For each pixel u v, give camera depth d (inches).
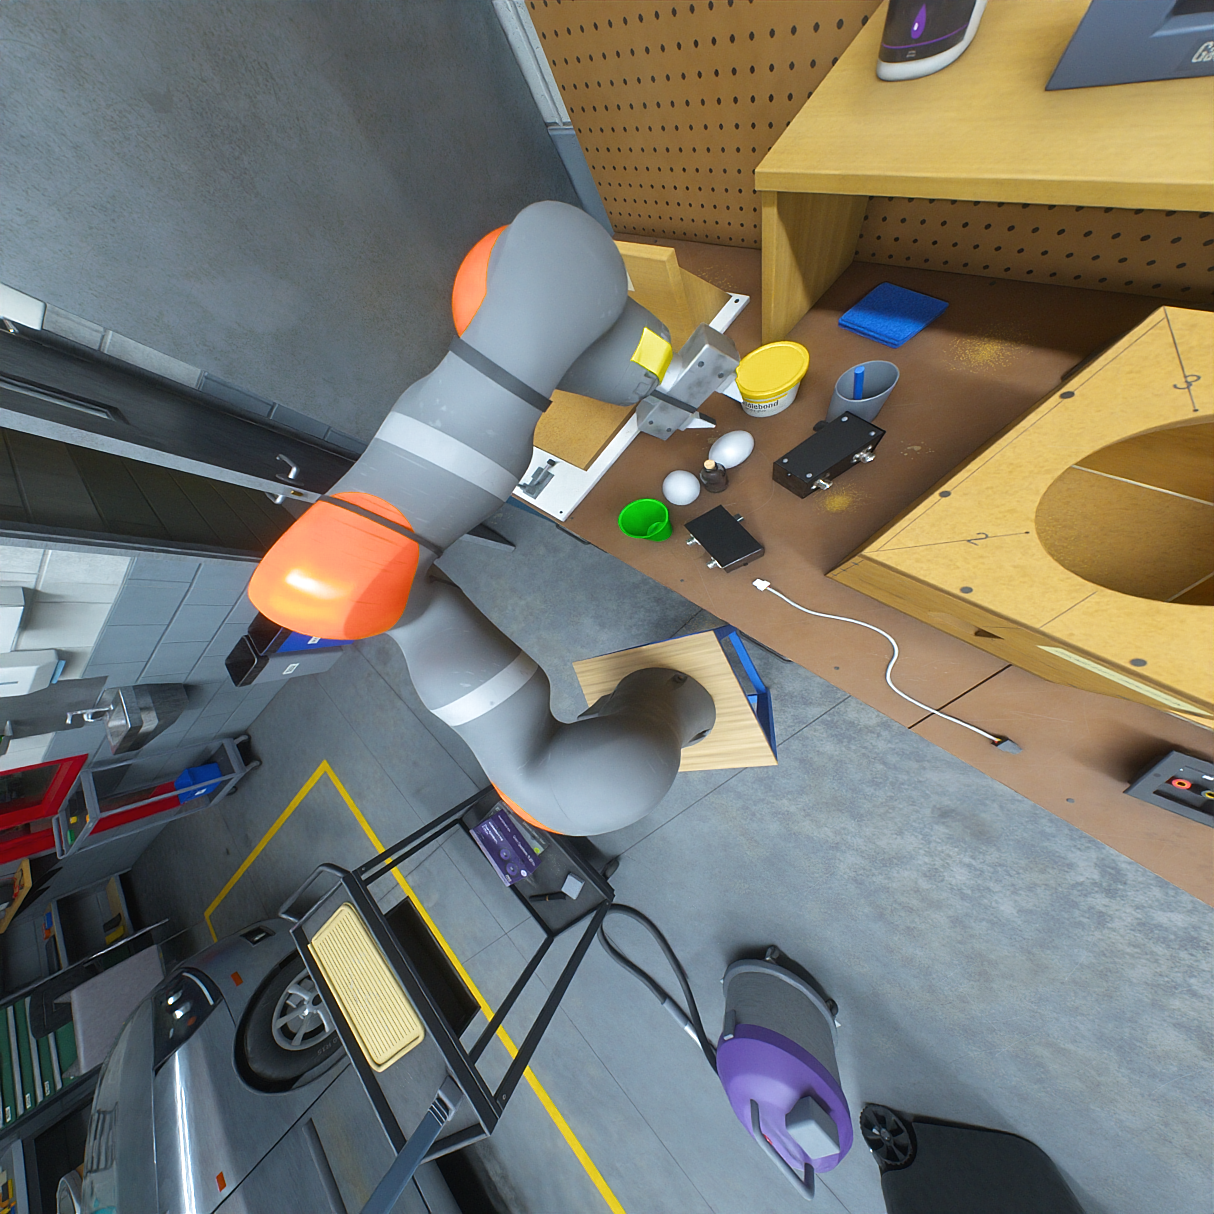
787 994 44.66
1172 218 13.51
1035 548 11.14
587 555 66.41
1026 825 40.04
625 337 12.51
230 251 19.25
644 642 60.82
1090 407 10.74
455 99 20.17
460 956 76.46
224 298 20.30
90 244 16.68
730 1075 39.11
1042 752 16.77
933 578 12.19
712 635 29.55
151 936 155.44
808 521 21.40
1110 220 14.35
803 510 21.54
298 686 109.86
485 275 10.82
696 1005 54.85
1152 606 10.07
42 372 32.65
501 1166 69.69
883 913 45.30
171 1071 63.39
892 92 11.62
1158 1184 35.12
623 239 27.70
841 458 18.36
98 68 14.12
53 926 146.89
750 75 15.80
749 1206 50.65
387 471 11.53
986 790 41.57
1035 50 10.15
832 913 47.67
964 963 41.83
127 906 168.49
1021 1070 39.49
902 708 19.11
